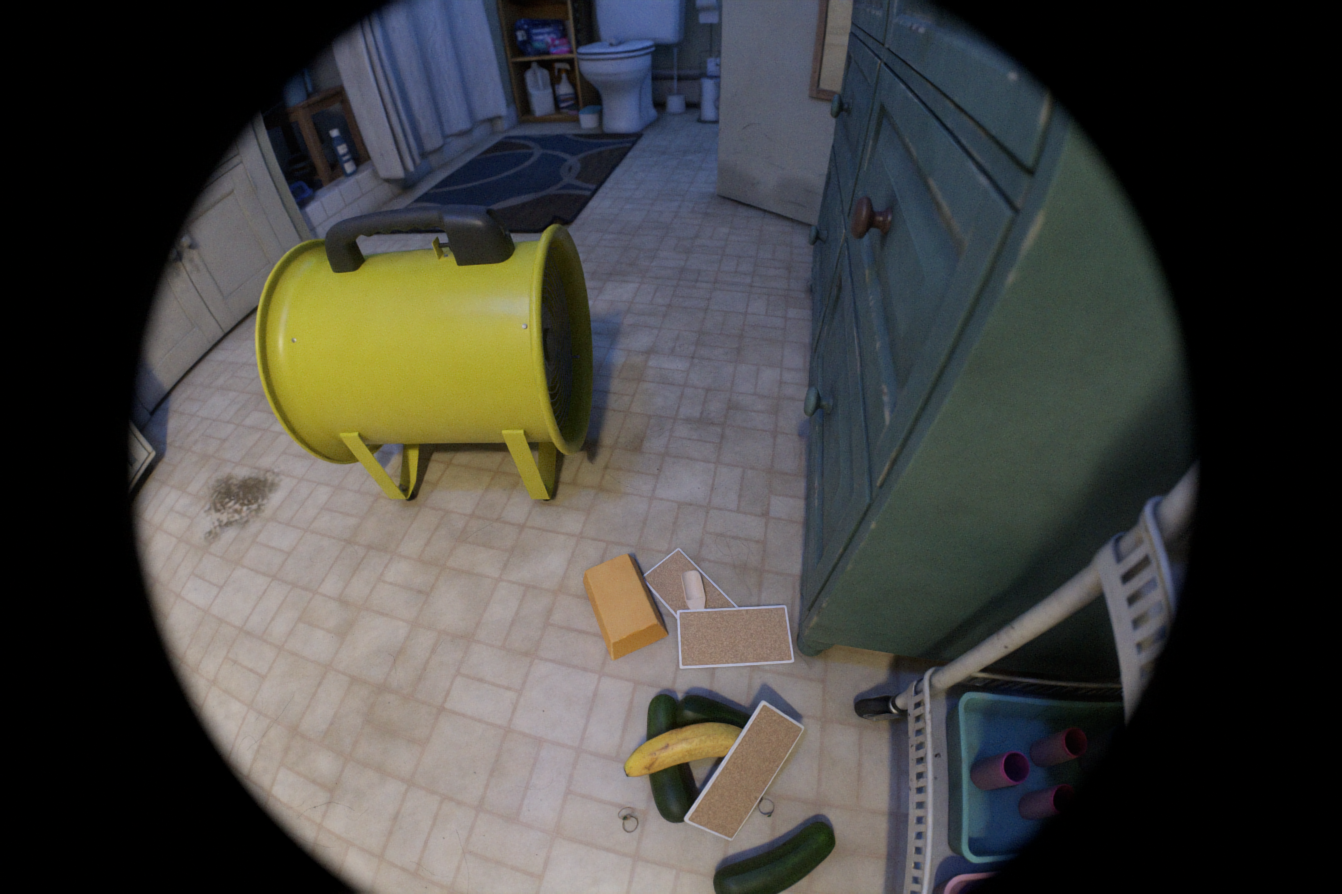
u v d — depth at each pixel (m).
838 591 0.444
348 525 0.801
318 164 1.621
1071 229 0.166
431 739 0.578
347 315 0.585
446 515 0.811
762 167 1.480
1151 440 0.229
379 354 0.588
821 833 0.472
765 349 1.084
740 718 0.554
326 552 0.765
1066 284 0.183
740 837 0.502
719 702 0.572
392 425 0.656
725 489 0.829
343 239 0.572
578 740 0.579
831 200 0.911
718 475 0.849
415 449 0.841
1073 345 0.204
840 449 0.503
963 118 0.247
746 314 1.178
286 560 0.755
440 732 0.584
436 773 0.551
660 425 0.936
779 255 1.377
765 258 1.367
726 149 1.529
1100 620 0.389
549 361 0.734
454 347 0.584
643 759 0.503
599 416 0.958
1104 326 0.191
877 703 0.550
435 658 0.649
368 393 0.612
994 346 0.216
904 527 0.344
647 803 0.530
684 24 2.204
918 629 0.474
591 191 1.738
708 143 2.147
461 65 2.080
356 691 0.616
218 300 1.189
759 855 0.471
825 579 0.475
